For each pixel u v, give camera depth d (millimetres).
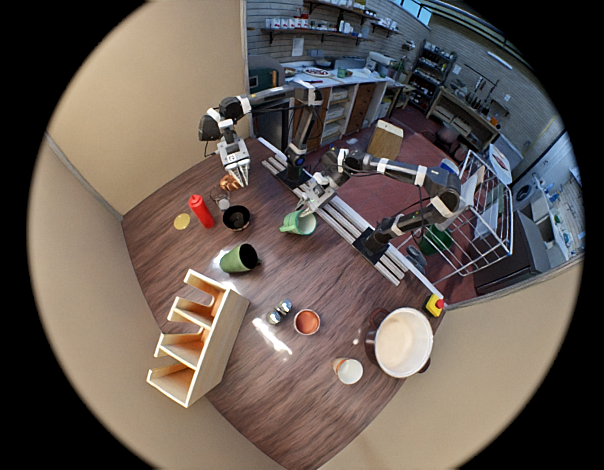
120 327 316
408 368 456
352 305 640
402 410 383
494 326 341
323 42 1500
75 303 201
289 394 472
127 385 205
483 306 448
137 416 162
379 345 572
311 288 657
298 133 670
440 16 1705
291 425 414
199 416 319
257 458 302
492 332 333
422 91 3334
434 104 3148
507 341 259
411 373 423
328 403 464
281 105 1171
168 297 568
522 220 1055
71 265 238
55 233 208
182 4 253
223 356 447
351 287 672
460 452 126
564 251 874
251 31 999
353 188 1965
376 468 224
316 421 428
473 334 403
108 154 466
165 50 365
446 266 1630
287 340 562
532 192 1774
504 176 1206
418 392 404
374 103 2342
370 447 315
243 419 406
